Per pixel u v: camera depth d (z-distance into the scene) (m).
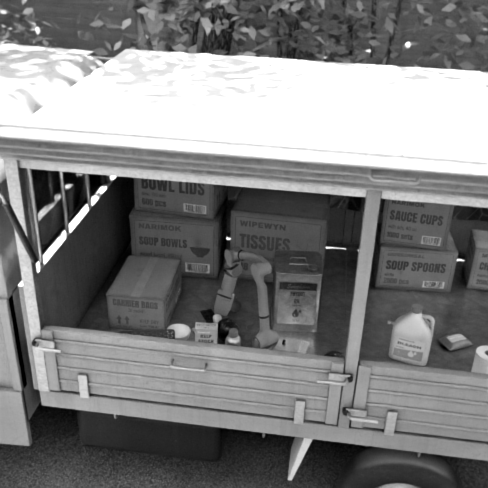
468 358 3.189
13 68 3.261
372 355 3.186
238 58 3.703
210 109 2.854
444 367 3.123
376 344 3.264
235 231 3.624
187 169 2.255
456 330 3.390
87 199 3.359
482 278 3.705
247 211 3.562
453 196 2.186
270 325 3.375
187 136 1.572
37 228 2.772
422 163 1.517
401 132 2.666
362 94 3.139
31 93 2.988
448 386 2.587
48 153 2.089
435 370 2.592
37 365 2.840
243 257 3.017
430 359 3.173
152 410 2.876
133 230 3.654
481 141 2.602
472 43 5.284
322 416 2.757
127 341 2.714
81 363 2.803
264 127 2.666
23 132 1.617
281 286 3.212
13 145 1.861
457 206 3.906
